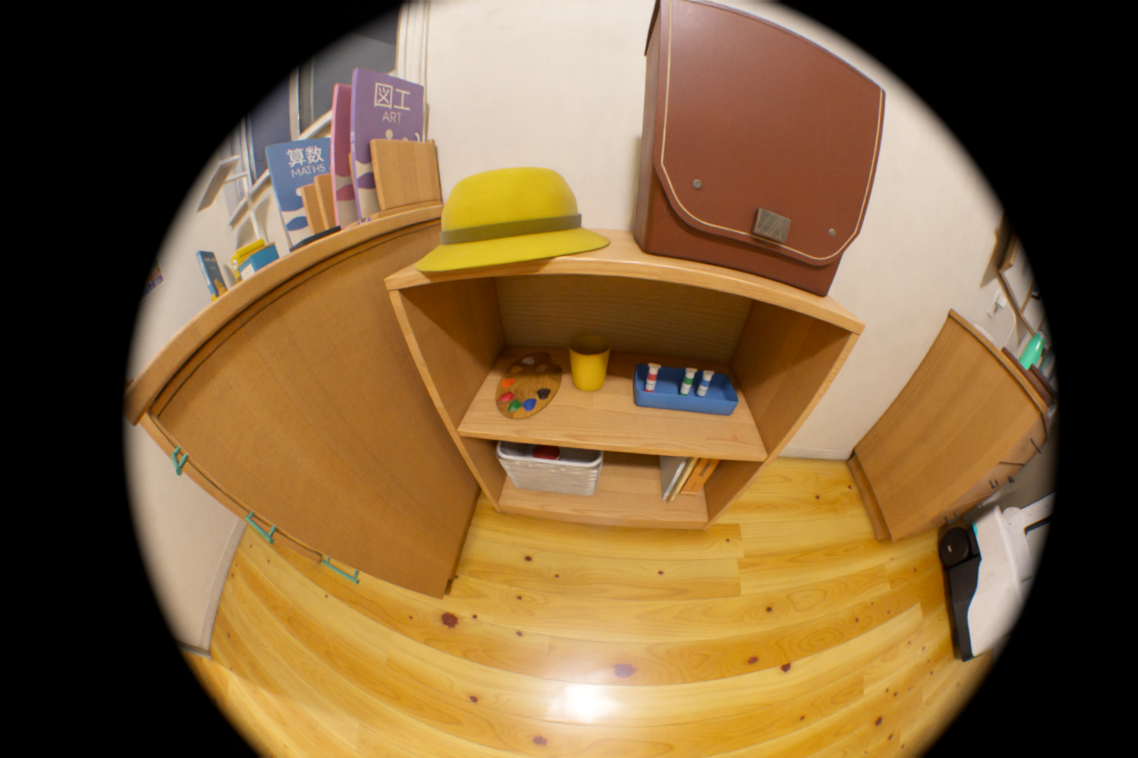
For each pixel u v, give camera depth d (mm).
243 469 110
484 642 467
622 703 383
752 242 201
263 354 126
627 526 689
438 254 220
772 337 408
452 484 562
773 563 595
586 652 470
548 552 638
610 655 465
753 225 185
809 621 460
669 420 466
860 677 287
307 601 409
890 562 509
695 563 617
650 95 131
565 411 474
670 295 498
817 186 133
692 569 606
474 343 466
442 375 376
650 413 476
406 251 304
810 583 536
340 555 233
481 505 717
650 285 487
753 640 458
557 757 282
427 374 340
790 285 234
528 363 564
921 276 267
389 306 305
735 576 583
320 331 196
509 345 629
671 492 649
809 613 476
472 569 589
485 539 649
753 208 174
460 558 605
